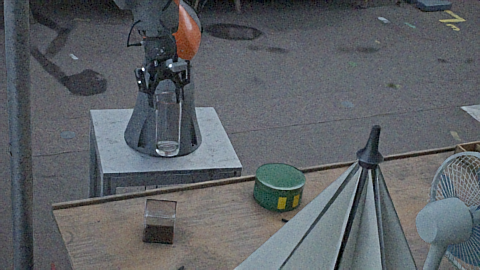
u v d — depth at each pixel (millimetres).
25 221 1795
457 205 1613
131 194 2042
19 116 1653
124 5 1710
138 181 2222
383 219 1179
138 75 1770
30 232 1822
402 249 1192
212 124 2496
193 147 2333
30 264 1868
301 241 1186
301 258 1191
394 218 1173
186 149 2307
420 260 1956
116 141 2332
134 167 2217
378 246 1144
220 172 2283
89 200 1996
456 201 1625
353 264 1196
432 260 1673
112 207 2000
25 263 1856
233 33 4947
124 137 2348
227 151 2357
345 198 1158
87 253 1827
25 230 1808
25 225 1801
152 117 2257
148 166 2231
